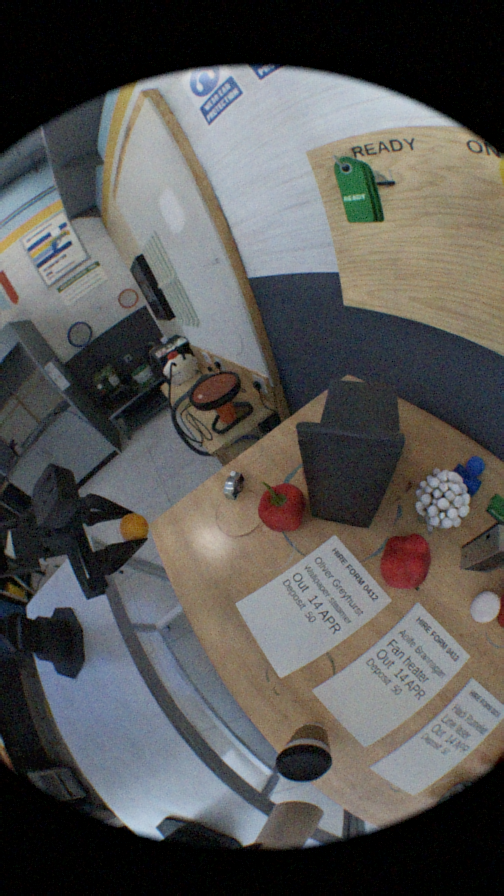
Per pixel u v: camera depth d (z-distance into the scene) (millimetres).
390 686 173
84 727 169
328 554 339
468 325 220
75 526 215
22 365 1537
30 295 1296
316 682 218
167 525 481
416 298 274
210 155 243
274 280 562
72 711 197
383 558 259
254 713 203
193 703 753
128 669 283
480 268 135
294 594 316
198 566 399
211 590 362
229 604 338
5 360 1362
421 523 311
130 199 563
